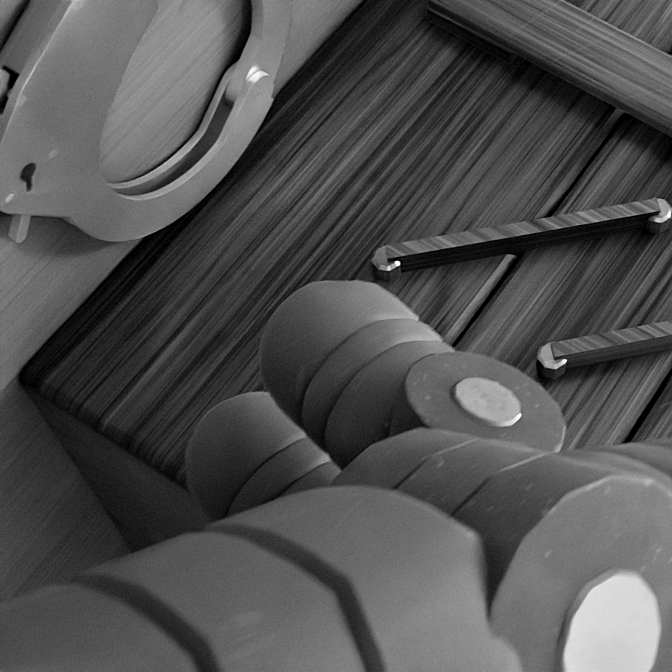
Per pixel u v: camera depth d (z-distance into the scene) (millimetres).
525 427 162
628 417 347
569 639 96
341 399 165
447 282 364
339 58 399
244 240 367
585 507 98
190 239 366
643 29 410
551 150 387
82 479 405
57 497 397
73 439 365
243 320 355
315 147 383
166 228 368
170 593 86
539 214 377
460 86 396
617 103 385
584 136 390
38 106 285
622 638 100
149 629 82
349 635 87
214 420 192
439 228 372
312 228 370
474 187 379
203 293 358
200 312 356
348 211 373
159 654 80
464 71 399
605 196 380
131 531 428
